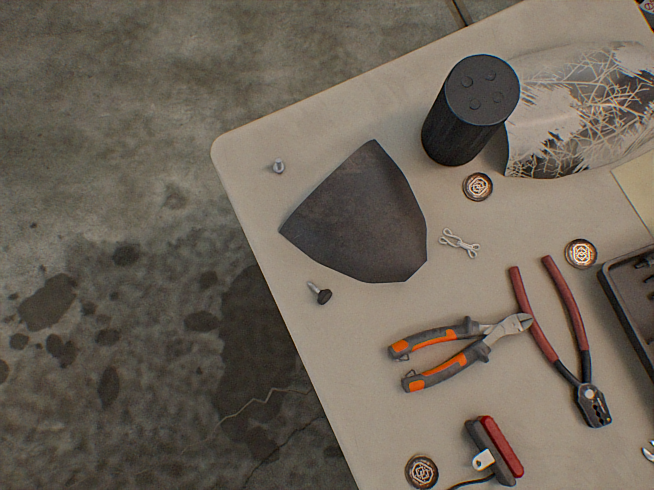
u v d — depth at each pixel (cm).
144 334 157.9
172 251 161.9
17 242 161.4
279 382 156.5
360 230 83.5
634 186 90.2
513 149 86.3
